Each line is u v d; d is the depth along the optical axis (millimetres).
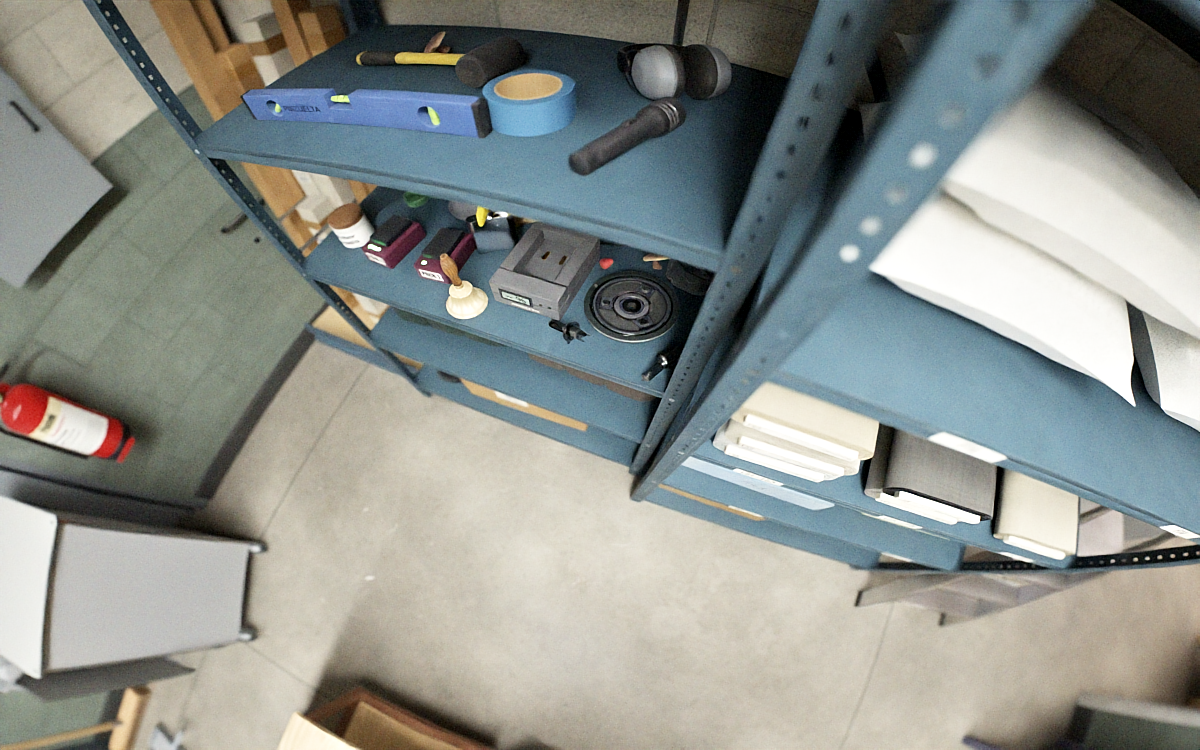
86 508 941
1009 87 108
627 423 1132
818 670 1272
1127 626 1240
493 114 454
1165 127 340
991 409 359
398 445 1592
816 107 231
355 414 1638
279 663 1181
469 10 644
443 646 1279
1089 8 280
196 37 636
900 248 338
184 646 890
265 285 1411
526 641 1307
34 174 483
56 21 364
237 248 1225
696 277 878
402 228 839
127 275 876
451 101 428
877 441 683
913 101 132
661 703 1224
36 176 489
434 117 461
